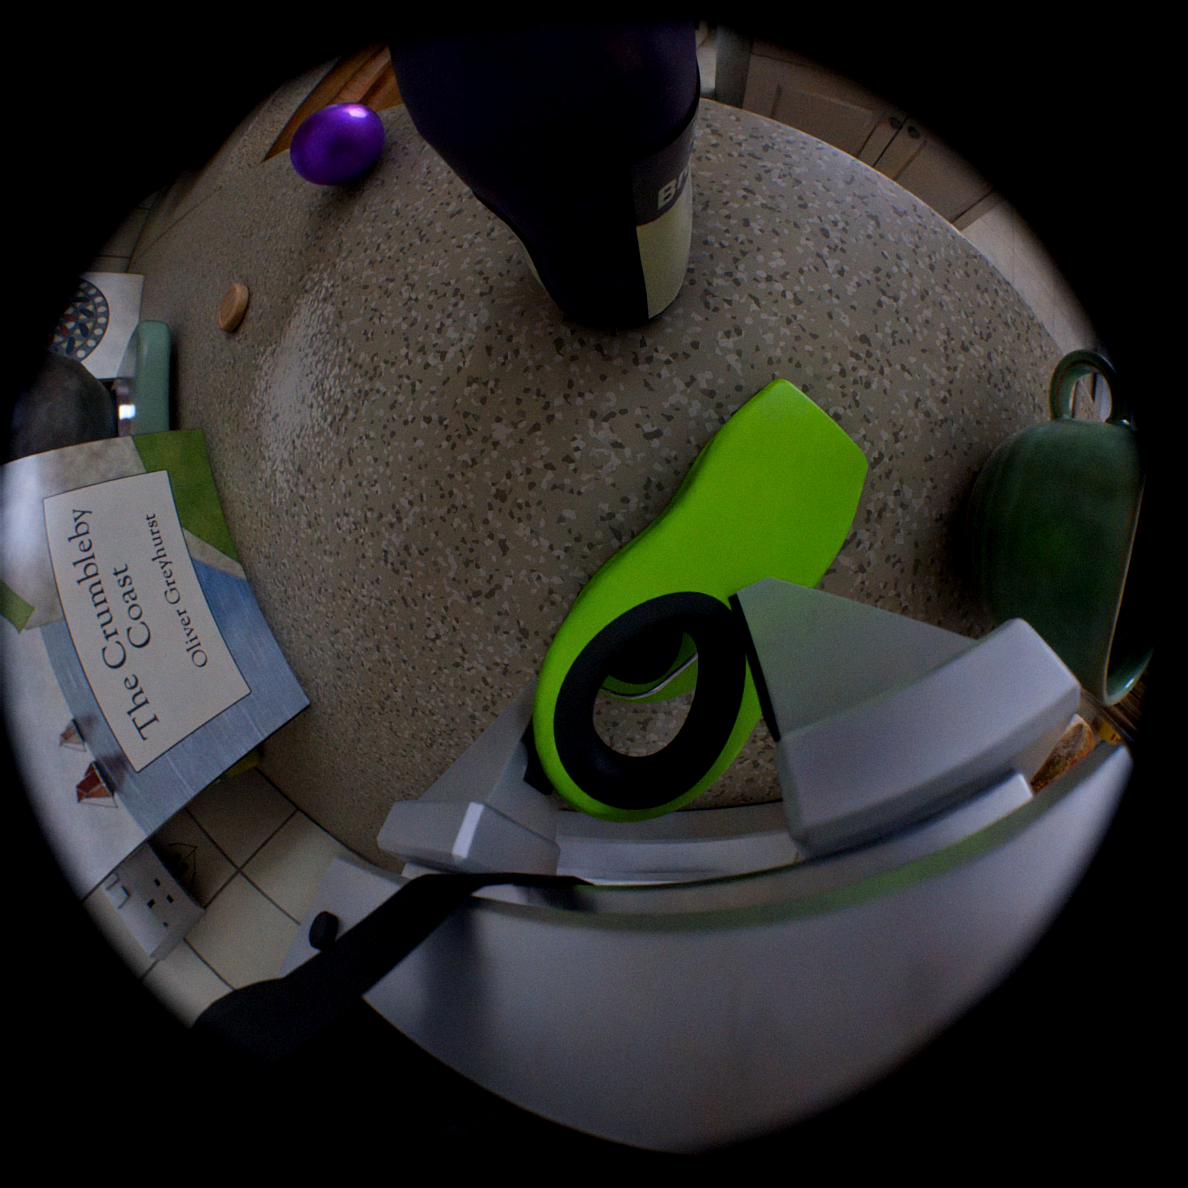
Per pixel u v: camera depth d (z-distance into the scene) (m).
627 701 0.113
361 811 0.222
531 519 0.107
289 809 0.279
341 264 0.088
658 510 0.097
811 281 0.062
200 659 0.122
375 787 0.196
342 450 0.115
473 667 0.133
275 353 0.107
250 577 0.160
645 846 0.123
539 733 0.058
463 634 0.128
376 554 0.127
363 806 0.217
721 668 0.064
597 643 0.062
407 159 0.065
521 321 0.087
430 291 0.088
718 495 0.066
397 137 0.059
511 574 0.115
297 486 0.127
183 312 0.112
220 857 0.182
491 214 0.074
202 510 0.137
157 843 0.137
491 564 0.116
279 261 0.090
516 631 0.122
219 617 0.139
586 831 0.135
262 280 0.095
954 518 0.071
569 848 0.135
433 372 0.098
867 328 0.062
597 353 0.086
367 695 0.159
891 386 0.066
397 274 0.087
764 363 0.076
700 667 0.069
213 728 0.117
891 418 0.069
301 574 0.144
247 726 0.136
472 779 0.058
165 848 0.141
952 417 0.061
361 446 0.113
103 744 0.055
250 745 0.134
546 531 0.107
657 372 0.084
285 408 0.115
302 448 0.120
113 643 0.075
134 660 0.084
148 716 0.084
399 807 0.057
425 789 0.177
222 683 0.130
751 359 0.076
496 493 0.107
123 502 0.086
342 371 0.104
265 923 0.158
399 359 0.098
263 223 0.081
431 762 0.164
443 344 0.094
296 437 0.119
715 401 0.083
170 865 0.132
